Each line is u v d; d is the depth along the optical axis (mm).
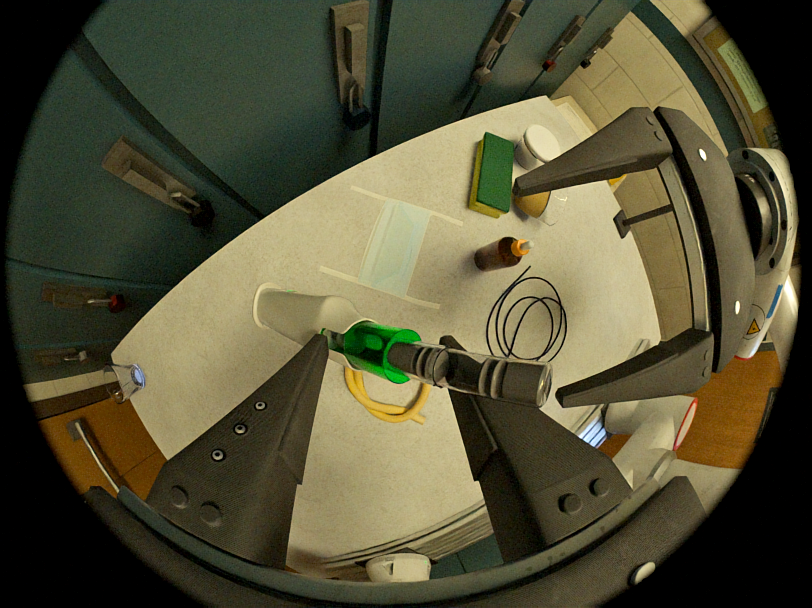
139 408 266
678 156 52
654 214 365
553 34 374
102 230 172
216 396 317
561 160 73
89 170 100
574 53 505
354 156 560
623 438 602
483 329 397
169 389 297
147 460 314
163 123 163
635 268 477
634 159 60
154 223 272
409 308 385
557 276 431
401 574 201
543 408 393
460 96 543
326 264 377
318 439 335
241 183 378
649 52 307
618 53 432
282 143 363
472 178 431
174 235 339
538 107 492
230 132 263
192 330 327
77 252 134
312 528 291
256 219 538
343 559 264
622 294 457
